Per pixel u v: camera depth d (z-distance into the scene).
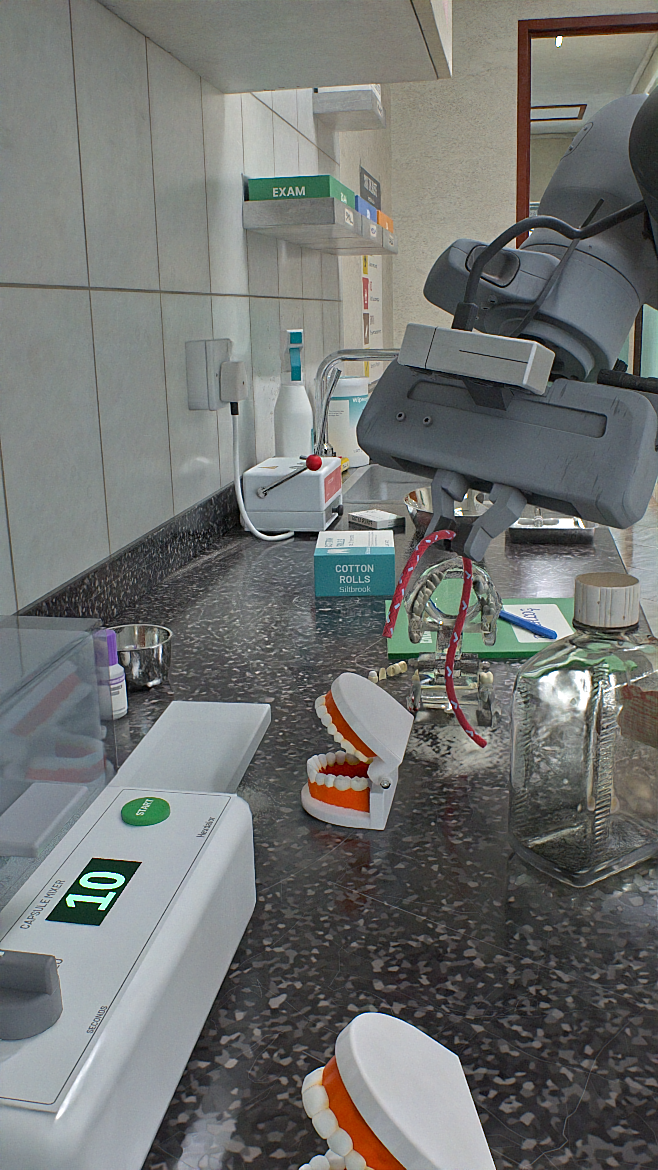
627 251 0.614
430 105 3.148
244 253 1.488
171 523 1.173
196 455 1.287
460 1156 0.283
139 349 1.083
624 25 3.001
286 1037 0.414
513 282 0.605
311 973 0.455
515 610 0.981
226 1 0.956
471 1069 0.393
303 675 0.836
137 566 1.068
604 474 0.568
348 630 0.952
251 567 1.201
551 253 0.612
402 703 0.771
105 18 0.965
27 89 0.816
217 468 1.379
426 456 0.639
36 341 0.848
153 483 1.135
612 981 0.443
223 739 0.676
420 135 3.176
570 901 0.505
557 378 0.610
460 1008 0.429
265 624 0.977
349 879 0.531
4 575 0.804
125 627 0.856
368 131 2.724
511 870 0.535
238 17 1.010
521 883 0.523
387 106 3.105
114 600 1.008
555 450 0.590
